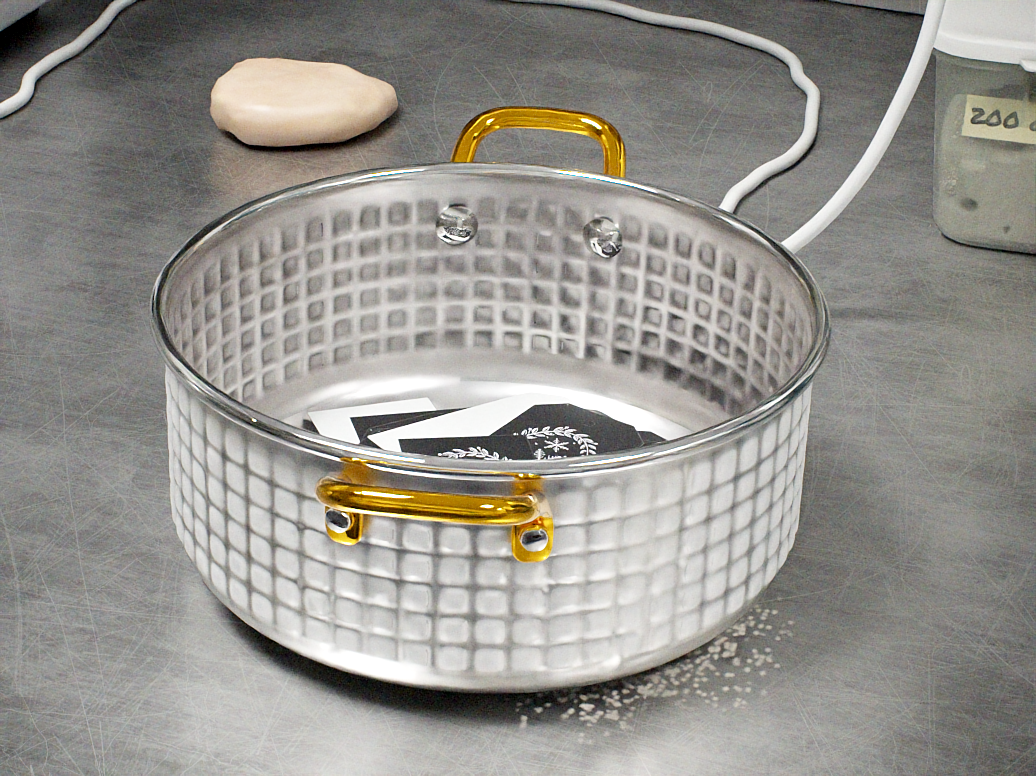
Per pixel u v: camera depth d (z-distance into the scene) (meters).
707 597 0.830
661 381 0.990
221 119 1.243
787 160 1.236
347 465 0.783
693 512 0.806
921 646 0.873
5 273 1.110
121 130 1.258
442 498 0.732
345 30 1.394
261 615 0.832
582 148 1.256
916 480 0.974
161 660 0.851
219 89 1.243
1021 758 0.817
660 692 0.844
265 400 0.972
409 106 1.298
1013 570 0.918
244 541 0.825
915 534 0.939
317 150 1.243
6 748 0.805
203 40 1.373
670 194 0.954
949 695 0.847
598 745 0.816
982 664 0.864
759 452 0.822
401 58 1.359
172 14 1.408
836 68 1.366
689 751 0.815
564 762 0.808
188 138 1.252
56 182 1.199
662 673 0.853
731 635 0.875
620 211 0.967
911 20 1.437
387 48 1.371
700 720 0.830
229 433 0.810
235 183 1.205
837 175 1.236
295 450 0.791
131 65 1.337
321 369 0.990
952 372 1.055
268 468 0.802
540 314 1.001
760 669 0.857
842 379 1.046
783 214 1.192
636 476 0.787
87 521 0.929
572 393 1.006
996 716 0.837
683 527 0.807
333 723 0.822
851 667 0.860
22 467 0.962
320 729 0.819
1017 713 0.839
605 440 0.968
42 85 1.308
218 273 0.922
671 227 0.957
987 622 0.887
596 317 0.994
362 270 0.980
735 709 0.836
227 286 0.931
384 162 1.233
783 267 0.908
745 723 0.829
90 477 0.957
